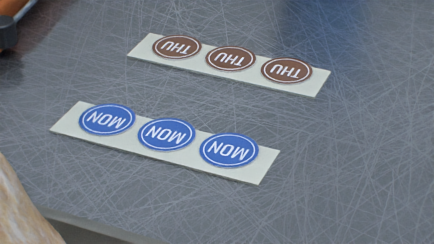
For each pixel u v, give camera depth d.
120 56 0.427
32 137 0.371
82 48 0.433
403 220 0.328
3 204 0.202
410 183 0.346
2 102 0.393
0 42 0.419
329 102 0.394
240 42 0.438
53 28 0.450
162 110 0.388
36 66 0.419
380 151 0.363
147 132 0.371
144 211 0.332
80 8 0.469
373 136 0.372
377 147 0.366
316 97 0.397
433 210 0.332
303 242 0.318
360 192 0.341
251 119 0.382
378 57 0.426
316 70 0.414
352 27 0.452
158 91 0.401
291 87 0.402
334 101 0.394
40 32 0.447
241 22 0.456
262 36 0.443
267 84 0.404
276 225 0.325
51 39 0.441
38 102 0.393
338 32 0.447
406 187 0.344
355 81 0.408
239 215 0.330
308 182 0.346
